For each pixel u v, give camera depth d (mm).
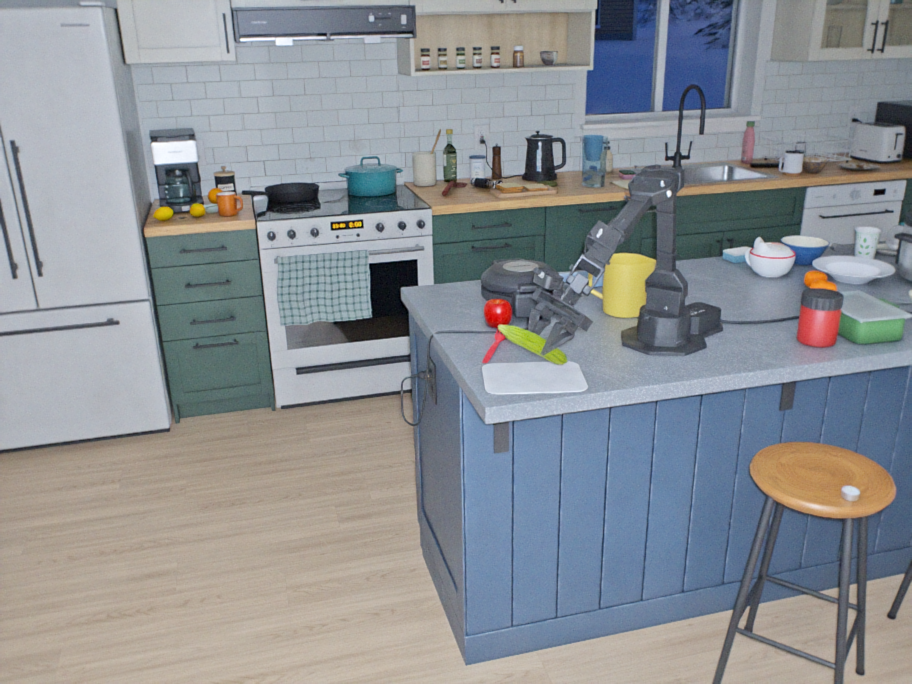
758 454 2099
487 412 1770
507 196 3862
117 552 2875
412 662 2354
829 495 1918
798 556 2535
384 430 3693
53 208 3205
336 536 2939
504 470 2148
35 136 3103
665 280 2031
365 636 2458
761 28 4508
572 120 4403
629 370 1939
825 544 2548
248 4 3519
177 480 3322
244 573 2751
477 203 3761
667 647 2390
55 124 3107
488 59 4168
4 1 3568
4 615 2577
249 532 2972
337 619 2530
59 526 3031
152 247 3481
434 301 2443
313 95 4020
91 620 2548
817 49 4276
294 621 2525
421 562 2788
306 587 2676
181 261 3531
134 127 3614
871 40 4338
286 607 2587
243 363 3767
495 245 3878
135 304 3413
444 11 3735
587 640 2424
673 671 2303
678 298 2029
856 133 4647
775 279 2579
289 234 3544
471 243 3843
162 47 3498
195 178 3820
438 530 2530
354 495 3191
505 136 4338
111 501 3184
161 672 2337
